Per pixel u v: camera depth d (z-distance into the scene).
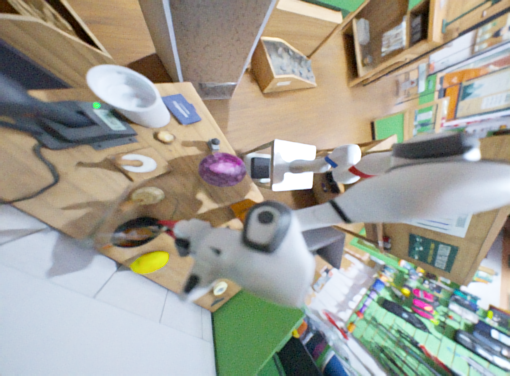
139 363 0.276
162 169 0.377
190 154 0.420
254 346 0.428
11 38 0.388
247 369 0.387
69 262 0.295
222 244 0.187
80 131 0.269
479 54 3.254
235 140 1.323
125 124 0.317
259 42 1.062
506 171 0.149
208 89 1.046
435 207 0.150
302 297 0.132
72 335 0.230
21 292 0.218
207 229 0.237
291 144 0.817
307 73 1.538
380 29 1.832
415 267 4.195
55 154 0.287
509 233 4.586
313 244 1.160
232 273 0.163
